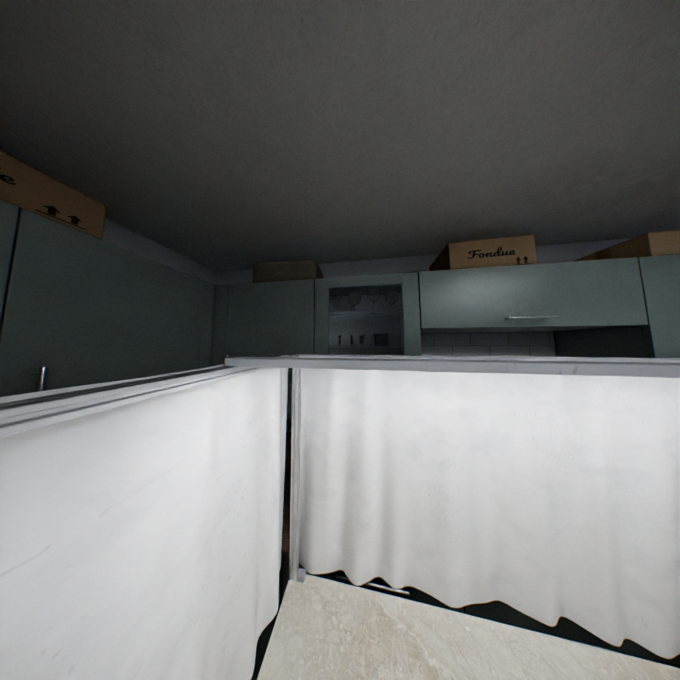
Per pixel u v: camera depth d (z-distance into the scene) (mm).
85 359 512
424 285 789
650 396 381
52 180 466
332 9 298
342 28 316
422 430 460
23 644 116
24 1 291
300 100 410
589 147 510
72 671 132
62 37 325
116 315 579
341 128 464
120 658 153
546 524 393
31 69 363
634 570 365
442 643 356
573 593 387
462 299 758
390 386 488
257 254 1118
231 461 299
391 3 293
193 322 843
